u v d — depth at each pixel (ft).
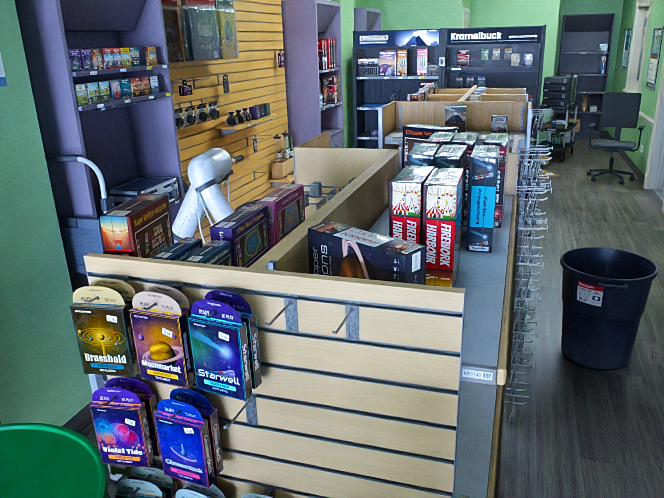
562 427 8.776
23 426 4.492
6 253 7.437
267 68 16.728
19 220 7.596
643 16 26.384
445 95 13.801
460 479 4.217
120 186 10.216
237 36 14.751
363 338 3.355
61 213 8.837
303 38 17.390
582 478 7.747
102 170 10.122
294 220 5.182
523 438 8.566
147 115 10.590
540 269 14.733
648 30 23.860
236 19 14.627
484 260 4.832
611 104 23.485
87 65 8.293
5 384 7.576
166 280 3.710
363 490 3.750
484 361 3.330
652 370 10.174
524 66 20.169
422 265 3.495
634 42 26.864
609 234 17.138
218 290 3.439
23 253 7.702
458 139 5.576
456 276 4.429
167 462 3.833
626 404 9.265
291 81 17.962
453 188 3.842
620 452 8.204
